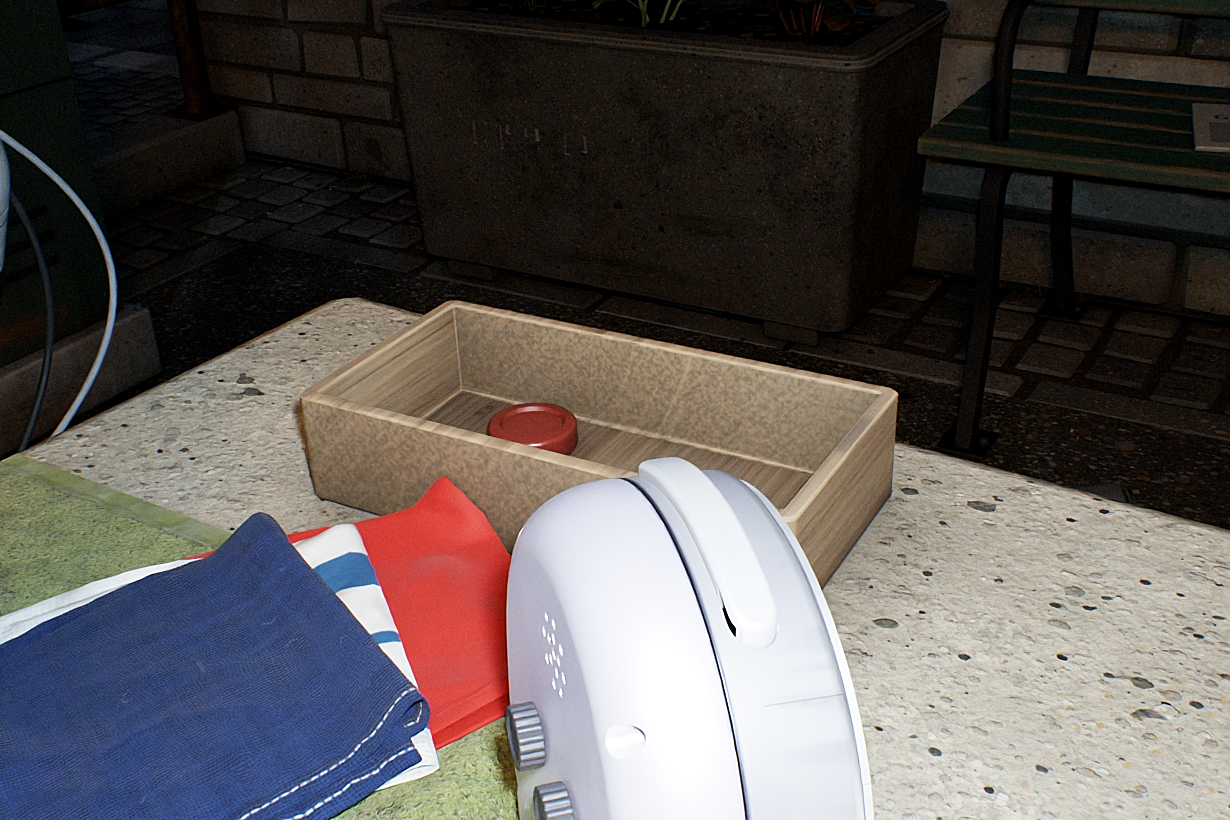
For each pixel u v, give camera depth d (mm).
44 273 781
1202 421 2092
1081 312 2431
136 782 385
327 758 386
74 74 3699
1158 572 484
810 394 527
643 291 2464
